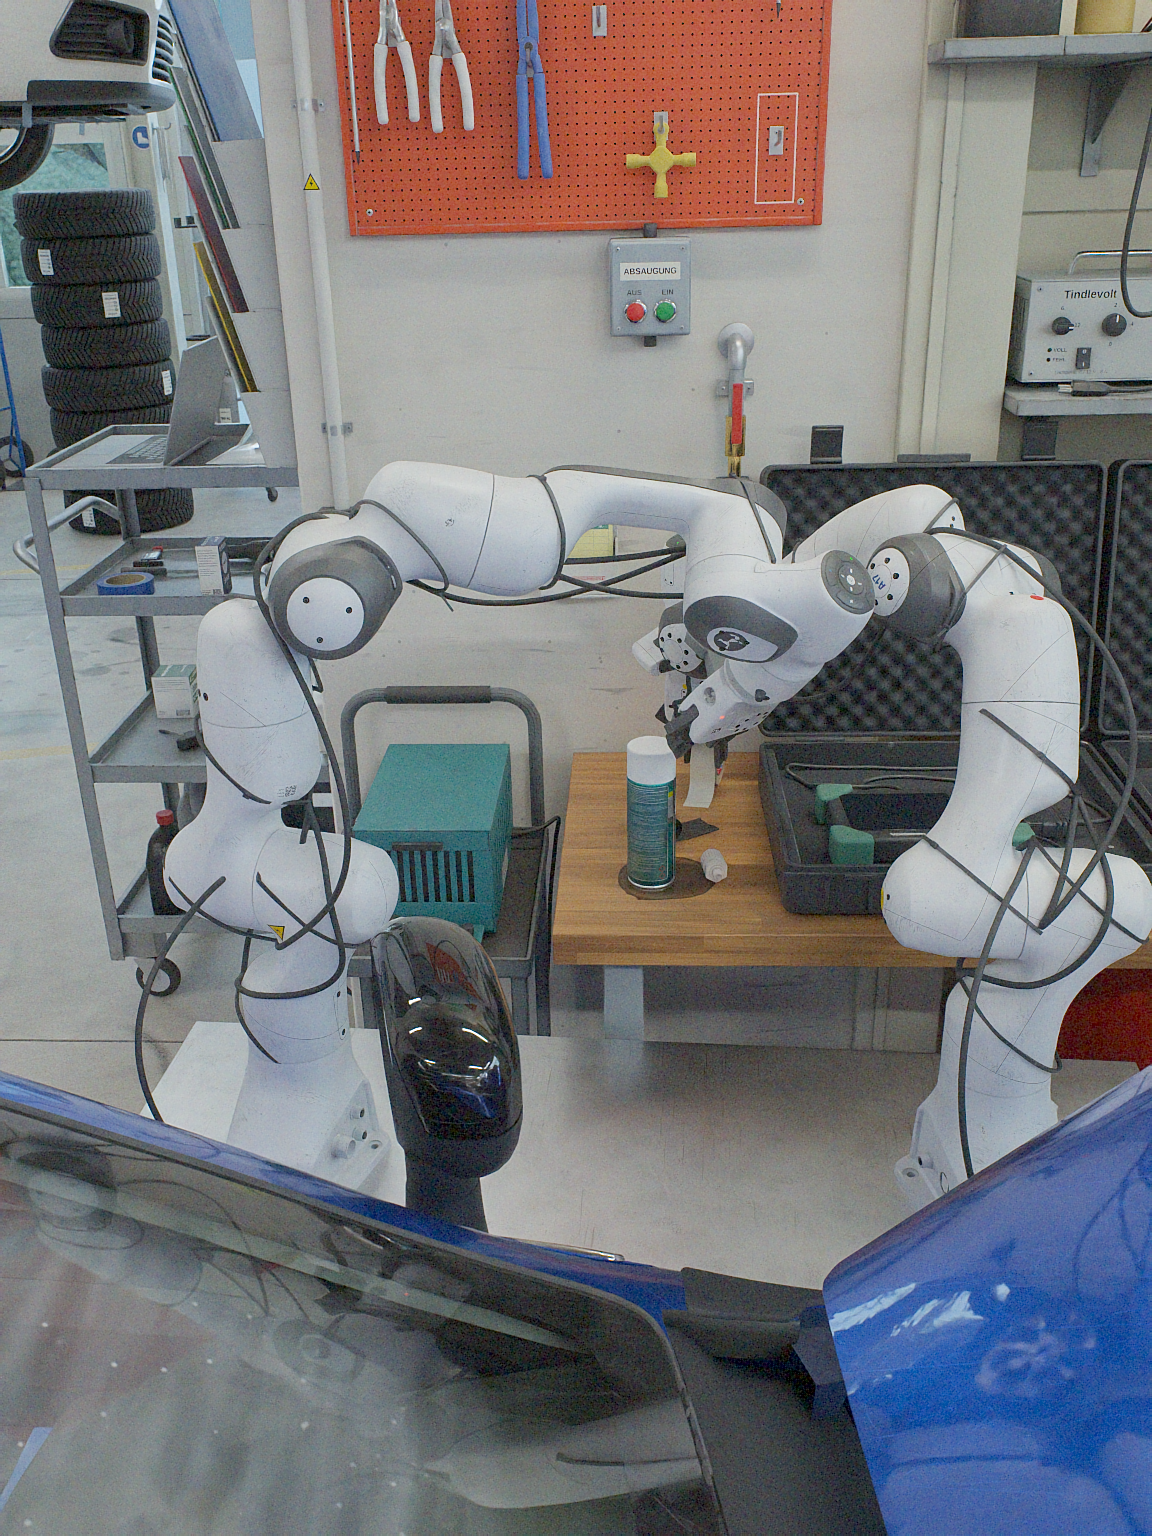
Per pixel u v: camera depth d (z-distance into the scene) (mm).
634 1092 1641
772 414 1981
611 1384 890
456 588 2111
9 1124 844
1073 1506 704
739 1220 1440
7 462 8404
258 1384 1028
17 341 8377
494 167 1851
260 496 7815
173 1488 947
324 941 1396
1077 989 1348
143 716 3189
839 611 1315
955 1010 1402
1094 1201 872
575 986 2392
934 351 1900
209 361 2770
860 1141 1550
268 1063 1479
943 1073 1439
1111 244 2032
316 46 1819
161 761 2946
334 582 1215
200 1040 1760
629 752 1704
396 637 2149
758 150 1826
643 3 1763
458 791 1978
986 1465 765
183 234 8073
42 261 6553
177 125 7860
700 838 1890
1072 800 1346
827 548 1545
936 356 1903
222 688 1302
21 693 4973
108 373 6755
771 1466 932
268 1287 1056
